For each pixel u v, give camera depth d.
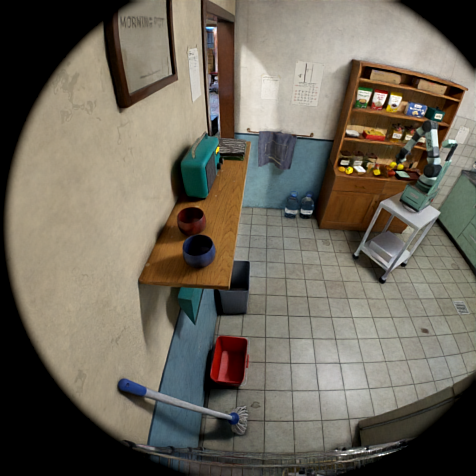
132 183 0.523
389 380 1.628
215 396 1.502
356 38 1.838
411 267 2.520
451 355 1.761
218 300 2.005
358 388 1.586
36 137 0.249
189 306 0.791
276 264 2.434
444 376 1.626
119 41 0.364
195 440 1.201
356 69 1.893
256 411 1.450
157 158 0.647
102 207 0.417
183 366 0.995
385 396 1.539
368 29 1.778
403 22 1.694
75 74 0.298
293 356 1.753
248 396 1.519
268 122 2.389
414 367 1.699
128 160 0.496
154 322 0.682
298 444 1.307
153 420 0.643
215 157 0.890
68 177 0.323
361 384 1.608
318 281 2.308
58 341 0.301
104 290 0.432
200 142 0.861
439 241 2.889
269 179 2.854
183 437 0.961
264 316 1.992
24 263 0.246
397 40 1.813
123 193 0.488
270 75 2.083
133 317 0.552
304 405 1.493
